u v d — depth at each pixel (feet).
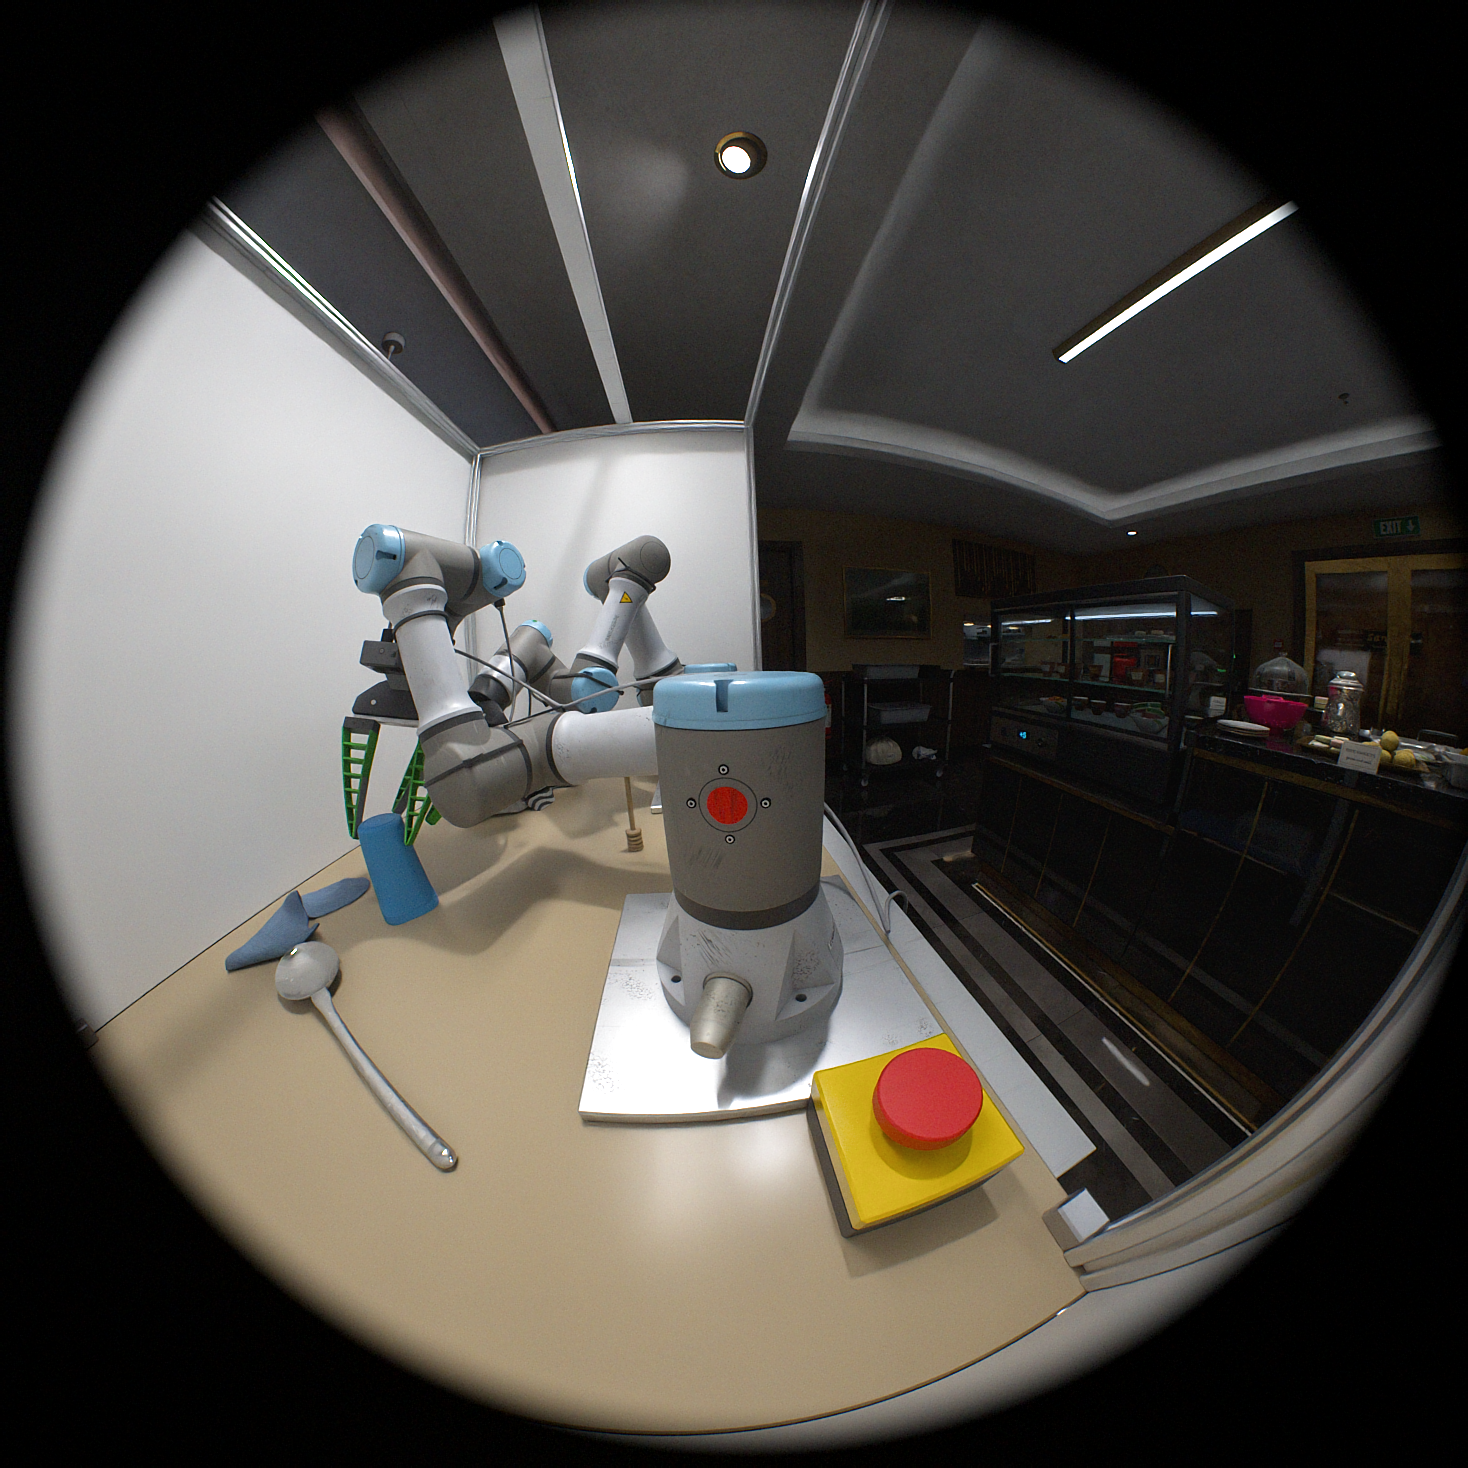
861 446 6.868
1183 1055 1.145
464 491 1.970
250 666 0.625
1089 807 2.979
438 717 0.747
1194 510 4.721
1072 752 3.229
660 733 0.552
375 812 1.280
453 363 2.563
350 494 0.993
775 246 1.891
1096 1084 1.380
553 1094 0.404
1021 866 3.977
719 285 2.406
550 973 0.712
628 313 2.673
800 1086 0.434
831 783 9.805
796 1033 0.550
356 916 0.714
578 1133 0.340
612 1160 0.304
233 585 0.512
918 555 10.324
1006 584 10.737
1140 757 2.350
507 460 2.075
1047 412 4.459
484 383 3.129
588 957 0.788
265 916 0.531
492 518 2.148
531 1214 0.186
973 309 2.722
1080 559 10.953
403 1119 0.241
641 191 1.180
